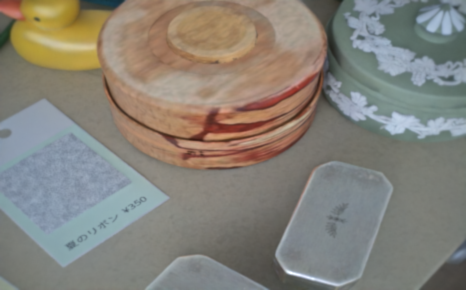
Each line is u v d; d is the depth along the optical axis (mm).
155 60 329
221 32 337
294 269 317
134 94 319
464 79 344
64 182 369
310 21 348
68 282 335
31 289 332
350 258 320
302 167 379
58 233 351
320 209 336
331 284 313
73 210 358
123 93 326
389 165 381
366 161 382
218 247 348
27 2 372
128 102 334
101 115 401
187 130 335
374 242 351
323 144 389
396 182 374
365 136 393
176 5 354
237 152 356
